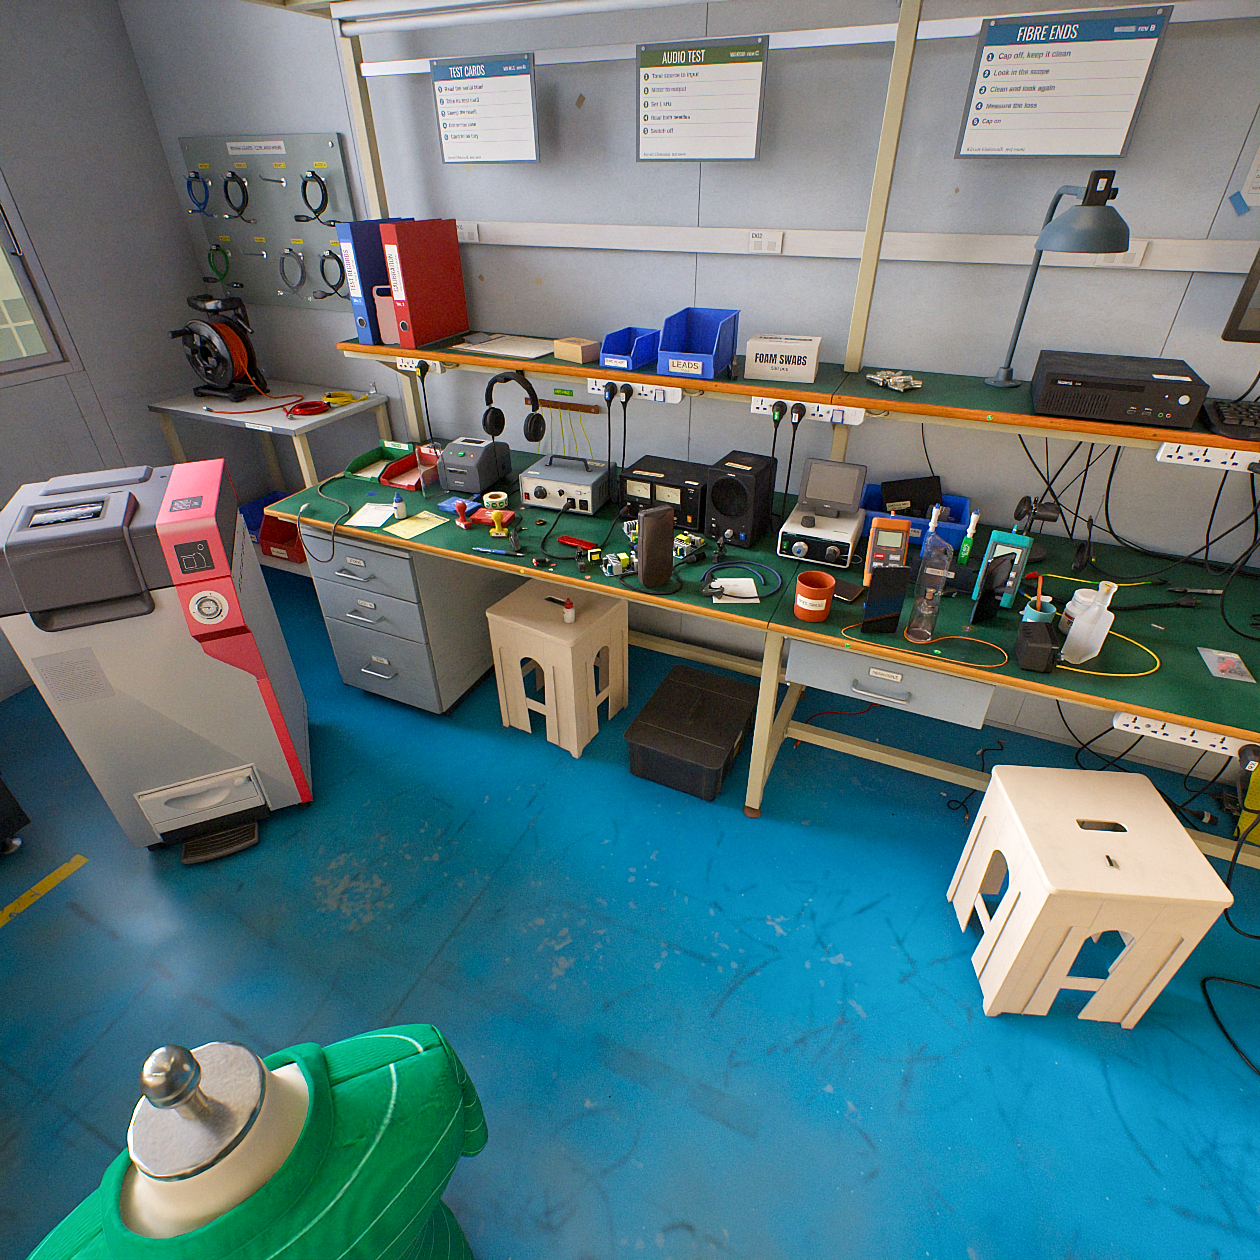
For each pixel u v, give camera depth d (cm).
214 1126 63.0
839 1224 120.0
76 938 165.6
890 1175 125.8
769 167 174.2
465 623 226.5
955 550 178.4
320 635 272.8
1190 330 156.5
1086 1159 127.7
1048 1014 149.5
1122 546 179.7
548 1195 123.7
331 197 227.3
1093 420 143.9
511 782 206.9
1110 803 140.7
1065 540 182.8
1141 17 128.6
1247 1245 117.4
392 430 269.3
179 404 251.0
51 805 200.4
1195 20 126.4
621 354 192.5
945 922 167.8
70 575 143.0
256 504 293.1
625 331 191.1
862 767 211.2
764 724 176.5
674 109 166.7
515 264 214.6
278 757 183.0
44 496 161.5
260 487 314.3
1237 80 135.0
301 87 214.5
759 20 160.5
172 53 226.9
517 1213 121.6
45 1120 133.9
